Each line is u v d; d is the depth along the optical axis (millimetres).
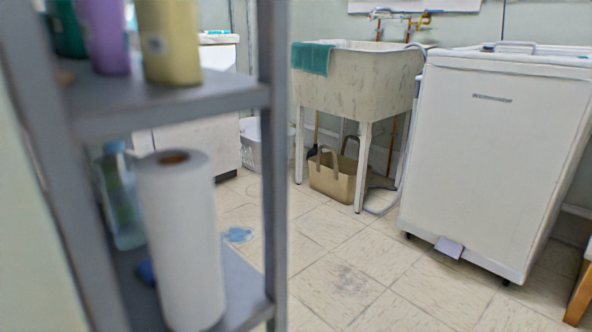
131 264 656
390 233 1633
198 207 437
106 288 345
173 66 376
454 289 1298
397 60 1509
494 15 1553
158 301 572
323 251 1498
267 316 571
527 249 1168
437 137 1292
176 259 449
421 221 1451
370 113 1529
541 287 1316
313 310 1193
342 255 1475
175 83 384
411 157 1399
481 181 1217
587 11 1326
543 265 1436
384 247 1531
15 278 284
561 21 1390
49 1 596
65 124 274
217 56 1750
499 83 1088
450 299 1251
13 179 262
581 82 942
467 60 1136
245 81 438
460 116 1207
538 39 1460
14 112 326
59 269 306
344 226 1683
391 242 1567
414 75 1676
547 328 1141
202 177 430
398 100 1654
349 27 2142
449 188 1314
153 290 595
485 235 1262
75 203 298
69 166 286
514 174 1131
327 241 1567
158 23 360
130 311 552
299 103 1845
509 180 1147
